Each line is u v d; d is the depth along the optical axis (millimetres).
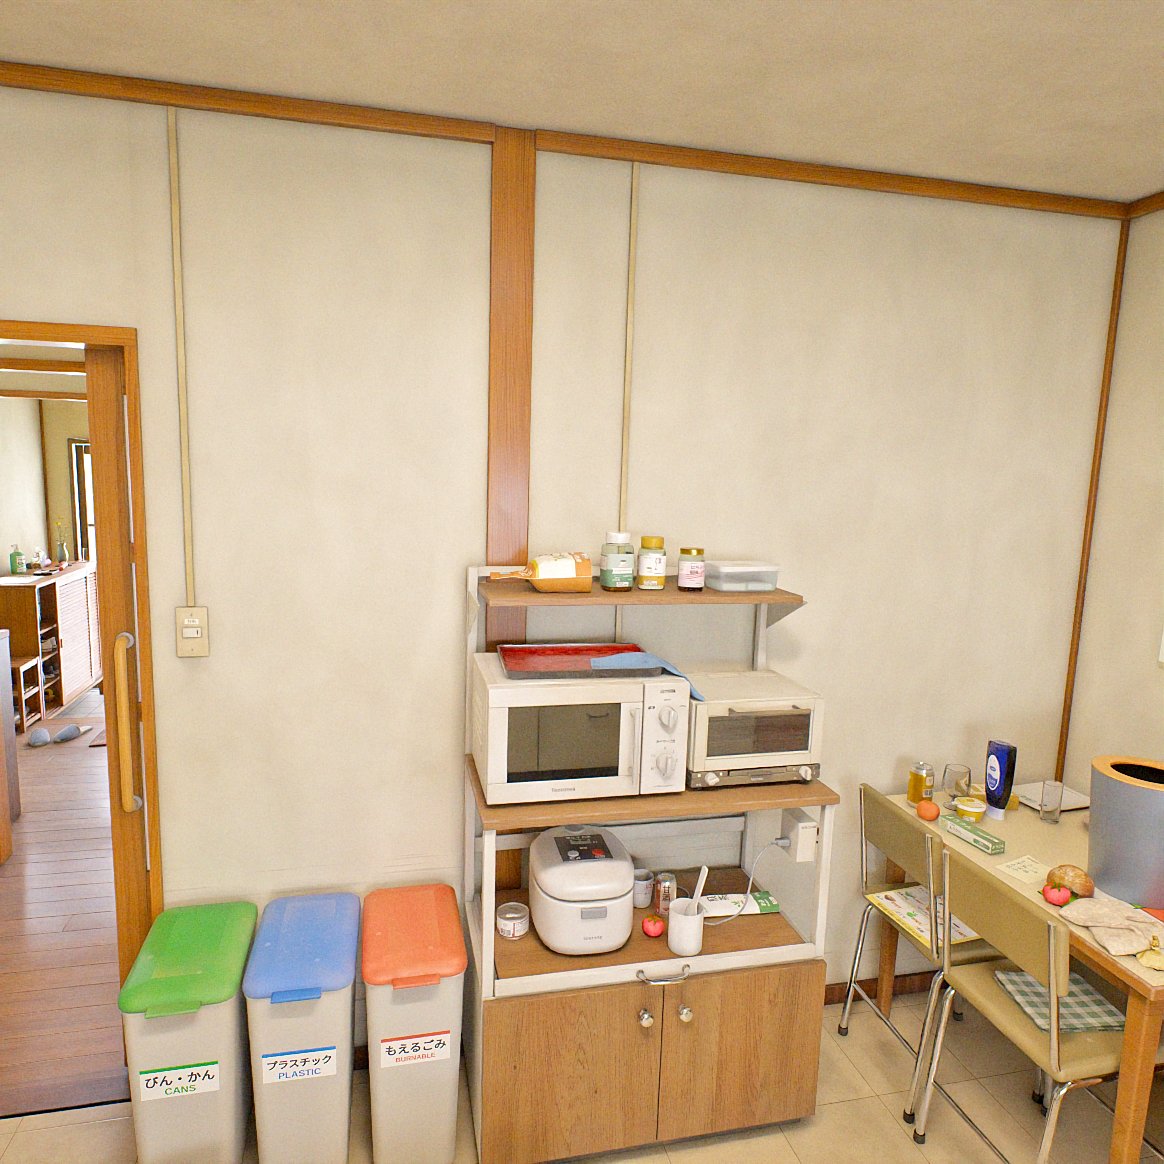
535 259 2139
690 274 2240
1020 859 2172
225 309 1988
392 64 1753
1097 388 2596
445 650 2237
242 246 1976
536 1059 1929
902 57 1660
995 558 2602
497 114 1989
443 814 2305
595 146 2103
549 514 2248
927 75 1732
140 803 2217
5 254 1867
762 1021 2061
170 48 1712
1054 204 2432
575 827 2206
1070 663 2722
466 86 1846
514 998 1907
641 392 2257
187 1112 1837
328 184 2000
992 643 2647
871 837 2405
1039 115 1907
